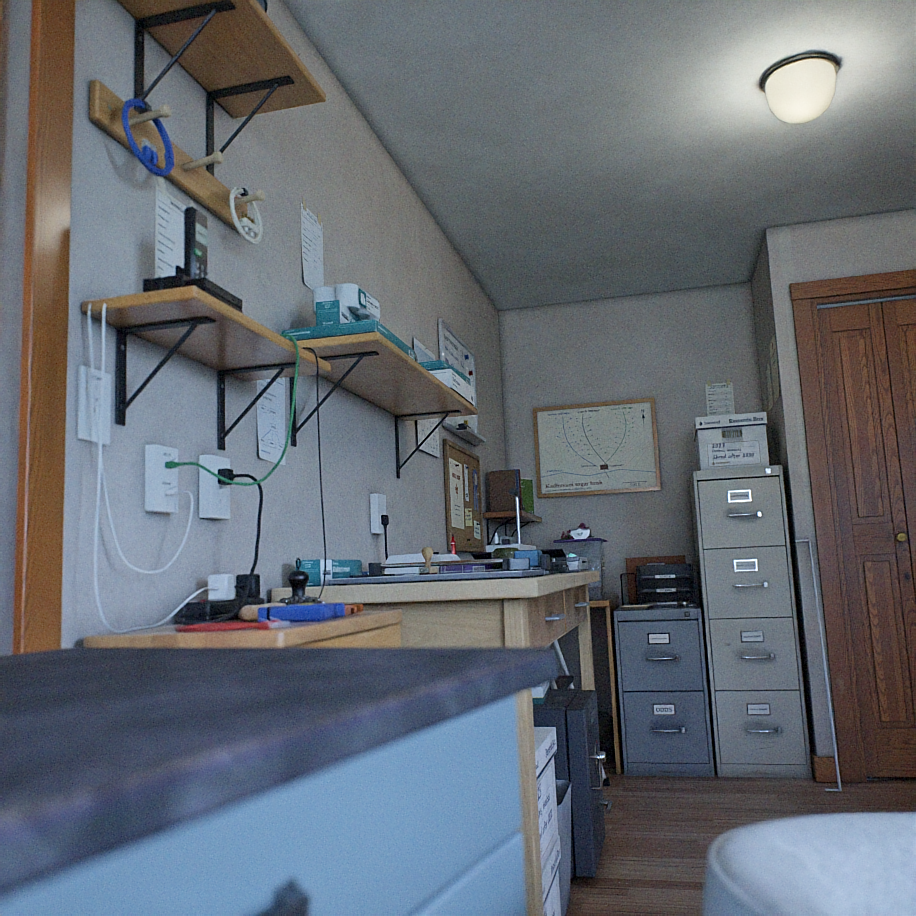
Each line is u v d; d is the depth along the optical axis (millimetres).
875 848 796
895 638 3485
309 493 2086
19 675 691
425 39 2335
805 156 3116
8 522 1159
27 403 1159
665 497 4472
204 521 1605
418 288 3205
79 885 332
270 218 1987
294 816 454
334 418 2282
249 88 1721
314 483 2120
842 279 3656
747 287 4504
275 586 1870
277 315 1985
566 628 2397
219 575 1530
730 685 3634
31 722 444
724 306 4521
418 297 3196
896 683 3463
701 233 3807
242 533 1744
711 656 3669
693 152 3049
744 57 2484
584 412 4625
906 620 3479
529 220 3583
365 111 2685
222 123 1793
